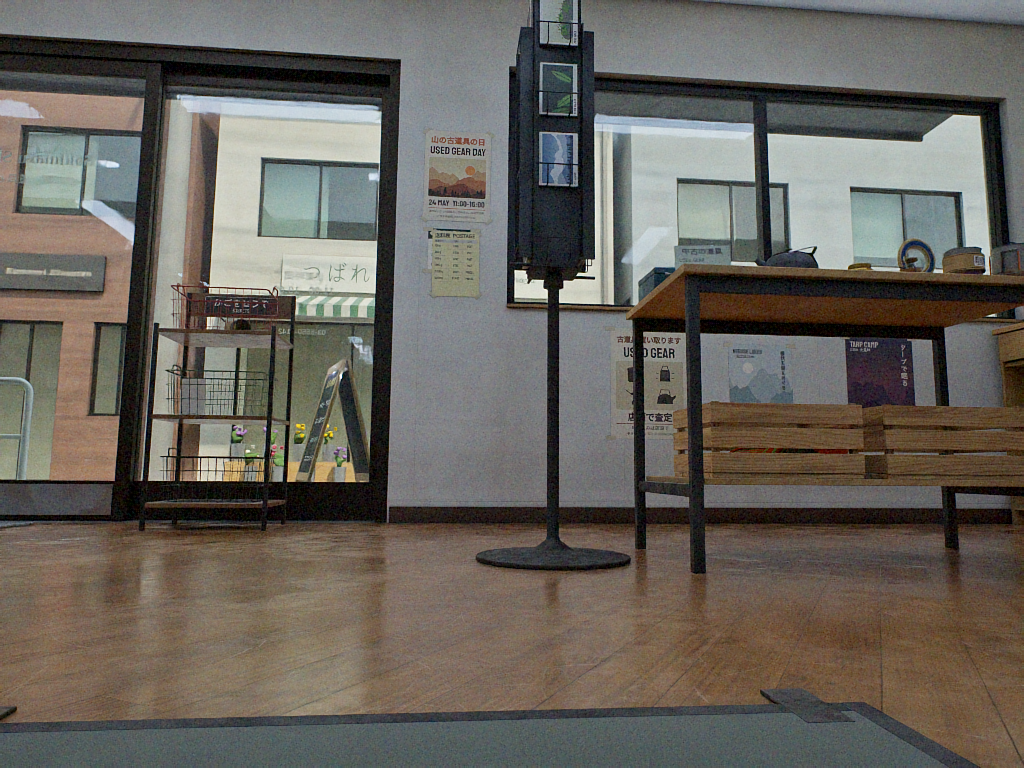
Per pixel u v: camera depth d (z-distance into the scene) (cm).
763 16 345.3
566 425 311.1
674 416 204.4
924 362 331.5
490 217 319.3
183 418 257.7
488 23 330.6
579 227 187.3
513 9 332.8
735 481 164.7
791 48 344.7
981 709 69.6
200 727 61.8
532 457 307.9
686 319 168.7
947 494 219.8
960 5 344.5
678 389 318.0
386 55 323.8
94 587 134.8
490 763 54.8
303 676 78.6
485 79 327.1
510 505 304.5
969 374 333.0
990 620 111.7
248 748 57.3
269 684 75.6
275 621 106.5
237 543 214.2
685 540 235.2
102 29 312.3
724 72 339.6
